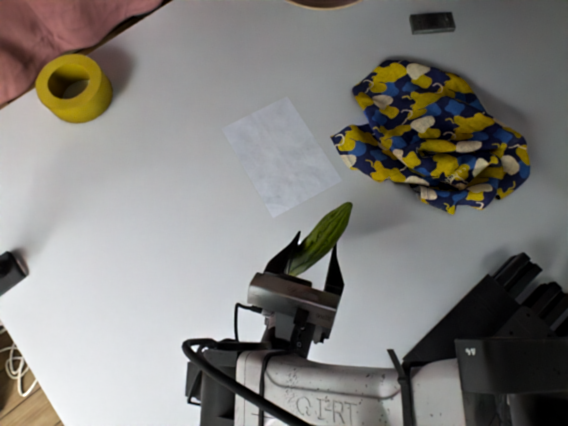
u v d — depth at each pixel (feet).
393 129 2.403
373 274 2.172
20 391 4.541
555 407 0.717
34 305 2.137
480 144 2.182
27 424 4.468
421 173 2.269
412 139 2.310
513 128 2.446
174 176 2.367
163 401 1.983
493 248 2.211
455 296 2.131
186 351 0.894
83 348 2.066
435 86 2.523
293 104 2.515
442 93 2.514
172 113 2.503
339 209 1.502
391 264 2.188
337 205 2.299
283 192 2.326
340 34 2.683
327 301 1.230
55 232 2.265
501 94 2.523
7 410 4.513
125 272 2.189
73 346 2.069
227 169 2.378
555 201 2.294
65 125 2.483
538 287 2.117
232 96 2.538
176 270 2.189
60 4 2.330
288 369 0.933
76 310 2.127
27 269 2.199
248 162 2.389
